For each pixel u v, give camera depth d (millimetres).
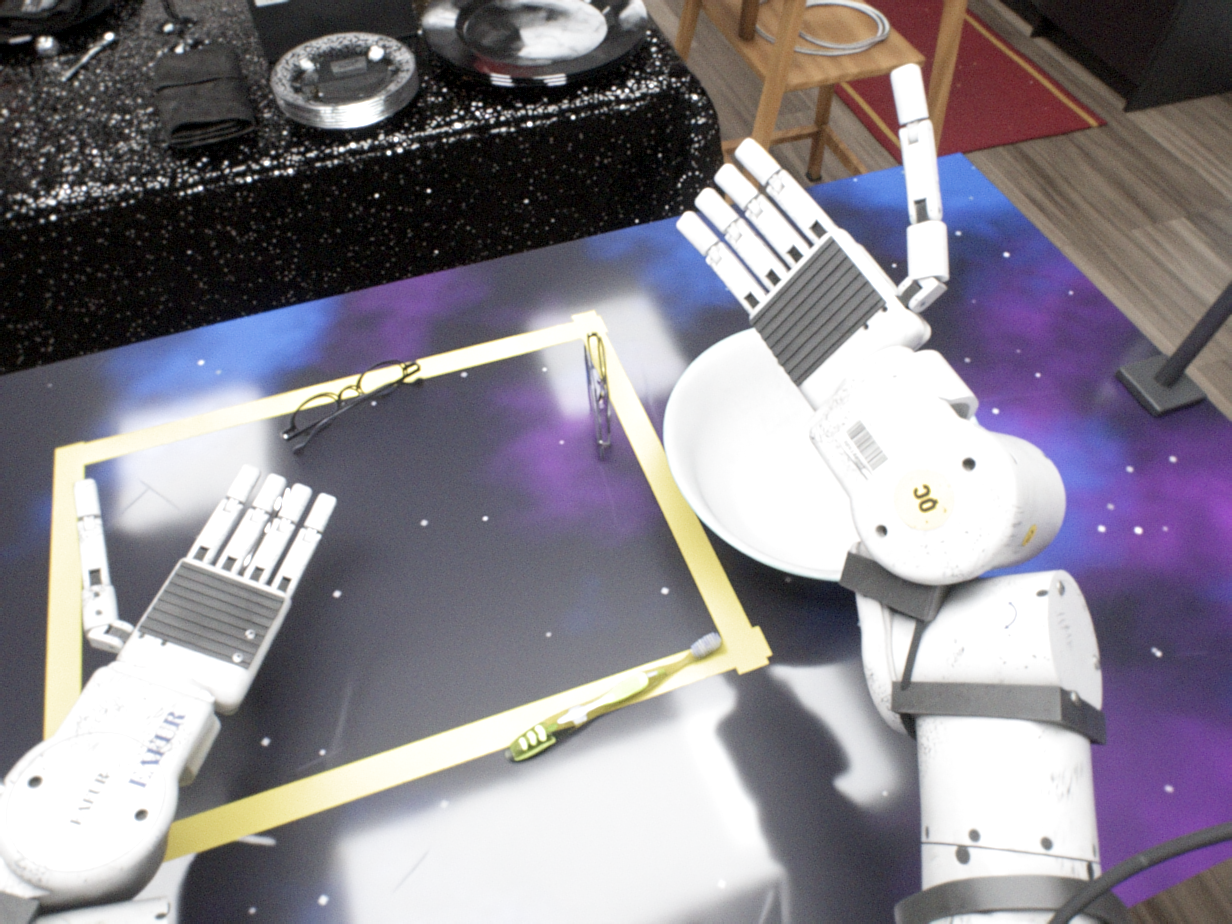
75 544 694
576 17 1222
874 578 421
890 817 567
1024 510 384
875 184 990
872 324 460
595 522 708
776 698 617
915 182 450
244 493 602
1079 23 2479
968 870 352
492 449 754
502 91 1130
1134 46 2324
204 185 1029
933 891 355
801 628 651
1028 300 872
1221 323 714
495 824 565
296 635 646
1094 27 2433
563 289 880
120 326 1147
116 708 443
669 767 588
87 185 1006
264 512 606
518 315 857
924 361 434
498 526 706
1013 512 365
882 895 539
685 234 547
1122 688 621
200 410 781
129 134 1072
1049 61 2610
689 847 556
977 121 2390
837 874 546
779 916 532
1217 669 630
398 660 635
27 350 1126
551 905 535
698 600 665
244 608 547
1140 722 606
